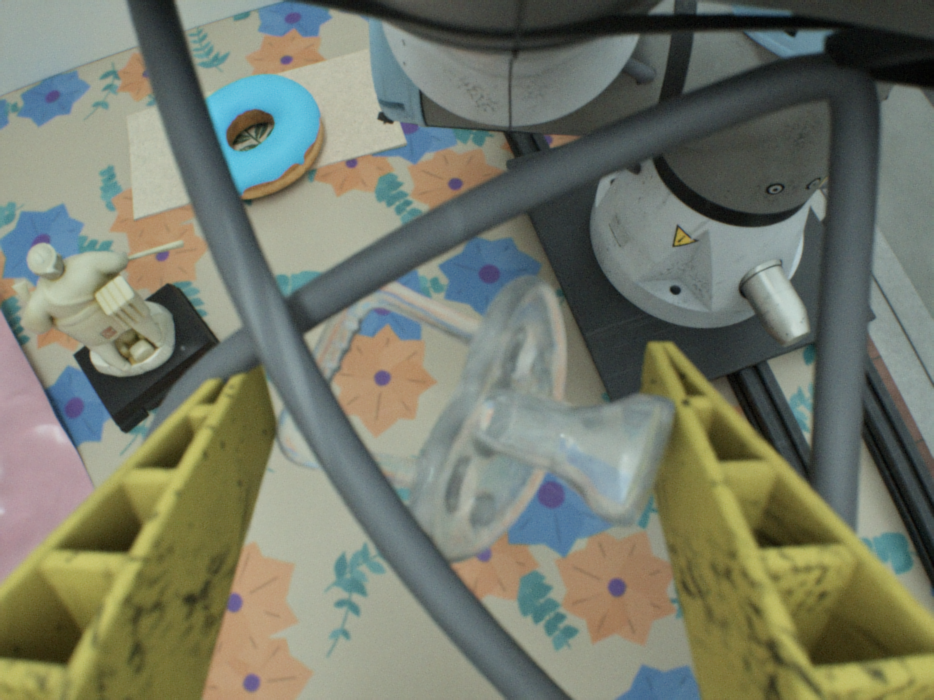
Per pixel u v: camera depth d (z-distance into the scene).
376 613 0.355
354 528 0.371
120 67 0.502
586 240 0.407
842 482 0.077
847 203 0.075
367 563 0.364
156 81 0.077
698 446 0.079
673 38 0.230
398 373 0.405
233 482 0.091
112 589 0.062
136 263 0.435
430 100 0.258
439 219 0.088
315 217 0.446
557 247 0.405
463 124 0.276
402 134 0.466
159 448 0.084
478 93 0.210
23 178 0.464
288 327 0.081
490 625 0.082
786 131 0.251
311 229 0.442
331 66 0.492
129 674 0.060
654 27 0.080
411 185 0.454
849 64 0.071
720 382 0.401
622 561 0.364
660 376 0.095
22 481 0.373
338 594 0.358
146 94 0.490
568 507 0.375
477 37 0.082
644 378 0.105
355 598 0.358
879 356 1.377
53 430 0.379
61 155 0.471
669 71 0.237
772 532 0.077
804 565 0.063
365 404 0.398
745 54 0.230
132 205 0.452
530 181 0.085
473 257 0.433
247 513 0.097
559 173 0.084
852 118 0.074
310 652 0.347
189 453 0.081
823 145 0.258
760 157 0.269
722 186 0.295
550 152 0.085
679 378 0.097
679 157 0.304
